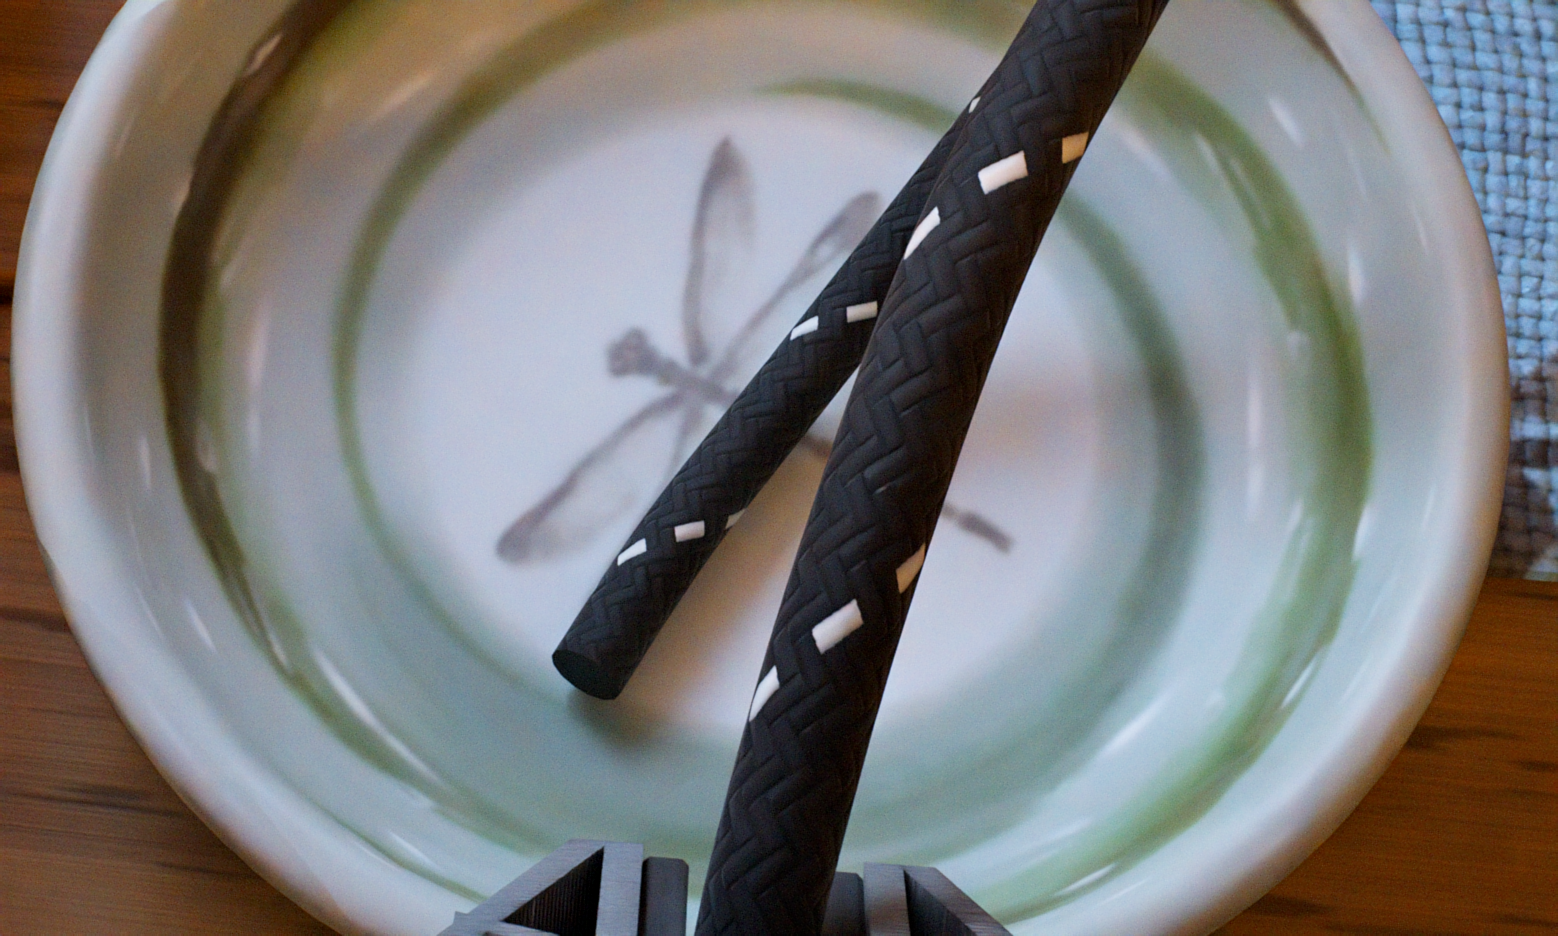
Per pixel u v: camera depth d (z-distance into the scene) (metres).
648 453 0.265
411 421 0.265
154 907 0.256
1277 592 0.259
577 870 0.165
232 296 0.264
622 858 0.166
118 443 0.251
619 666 0.253
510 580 0.260
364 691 0.254
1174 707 0.256
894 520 0.160
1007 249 0.163
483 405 0.266
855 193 0.275
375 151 0.272
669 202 0.274
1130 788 0.253
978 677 0.259
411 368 0.267
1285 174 0.270
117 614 0.241
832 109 0.277
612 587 0.255
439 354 0.267
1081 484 0.266
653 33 0.278
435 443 0.264
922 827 0.253
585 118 0.276
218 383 0.261
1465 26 0.297
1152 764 0.254
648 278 0.271
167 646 0.242
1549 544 0.278
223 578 0.254
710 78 0.277
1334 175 0.267
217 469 0.258
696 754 0.255
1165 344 0.270
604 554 0.262
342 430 0.264
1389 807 0.270
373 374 0.266
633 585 0.255
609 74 0.277
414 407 0.265
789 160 0.276
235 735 0.240
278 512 0.259
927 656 0.260
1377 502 0.257
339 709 0.252
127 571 0.244
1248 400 0.267
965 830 0.253
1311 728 0.246
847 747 0.159
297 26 0.269
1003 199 0.163
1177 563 0.263
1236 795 0.245
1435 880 0.267
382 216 0.270
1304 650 0.254
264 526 0.258
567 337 0.269
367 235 0.270
